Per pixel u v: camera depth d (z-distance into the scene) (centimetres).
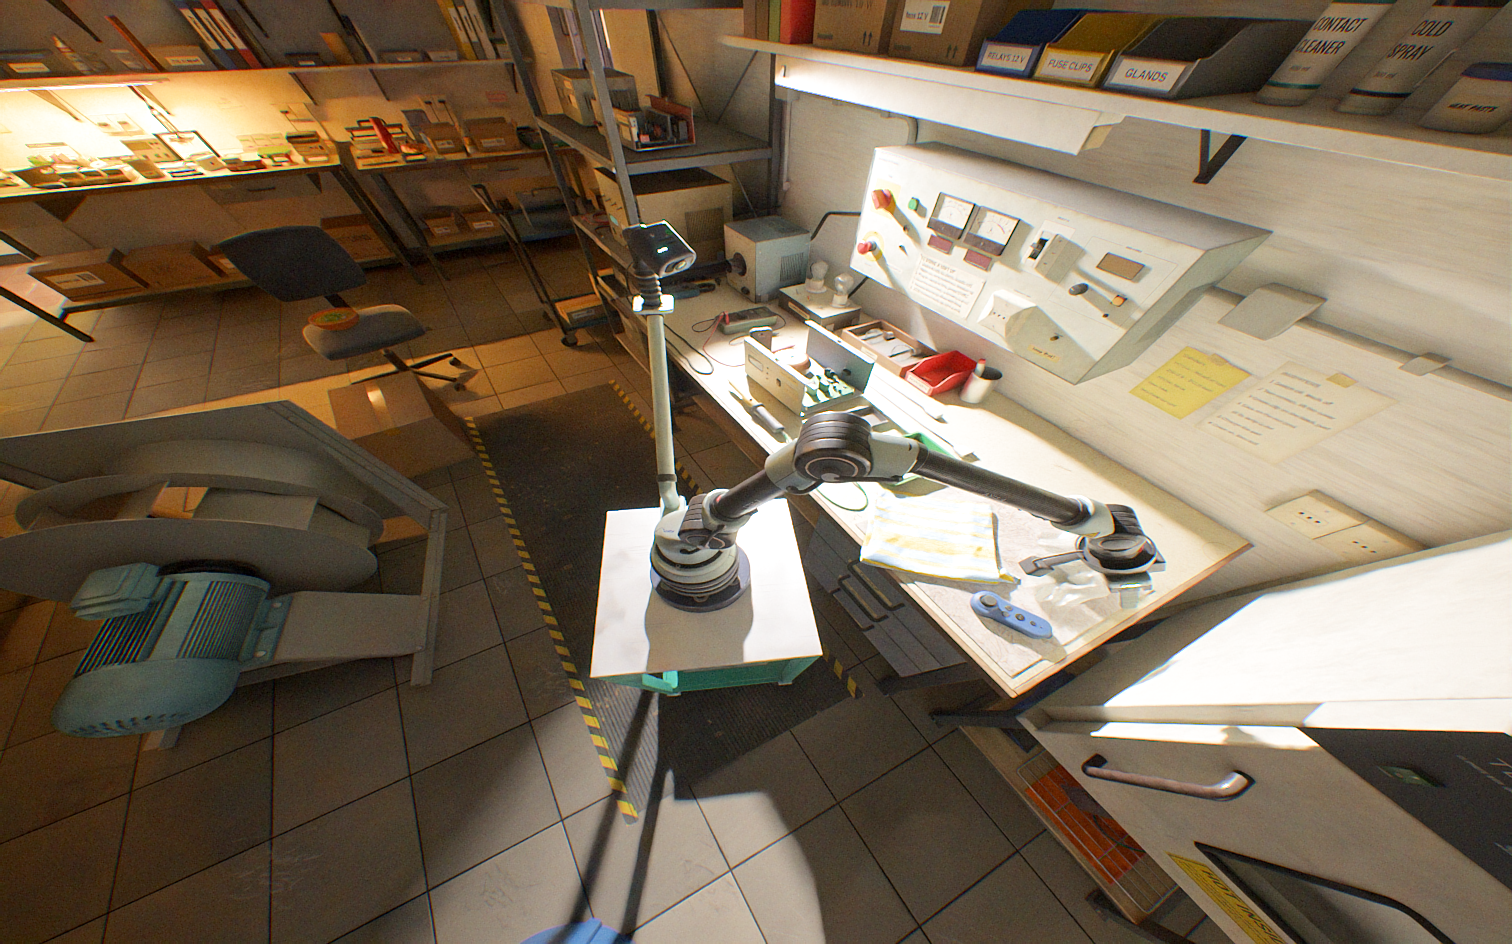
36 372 259.0
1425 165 43.0
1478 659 40.2
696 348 138.3
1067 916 112.5
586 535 186.8
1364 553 77.1
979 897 114.7
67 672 149.3
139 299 283.3
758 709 143.2
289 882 115.5
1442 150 41.9
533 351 277.6
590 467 212.6
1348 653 52.1
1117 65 58.2
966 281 97.8
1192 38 60.0
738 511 50.7
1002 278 90.7
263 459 138.0
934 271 103.3
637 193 146.4
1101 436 108.2
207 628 113.3
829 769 132.9
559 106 302.9
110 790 128.0
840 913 112.5
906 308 138.7
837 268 155.5
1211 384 84.8
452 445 204.2
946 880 116.8
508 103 317.6
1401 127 46.7
